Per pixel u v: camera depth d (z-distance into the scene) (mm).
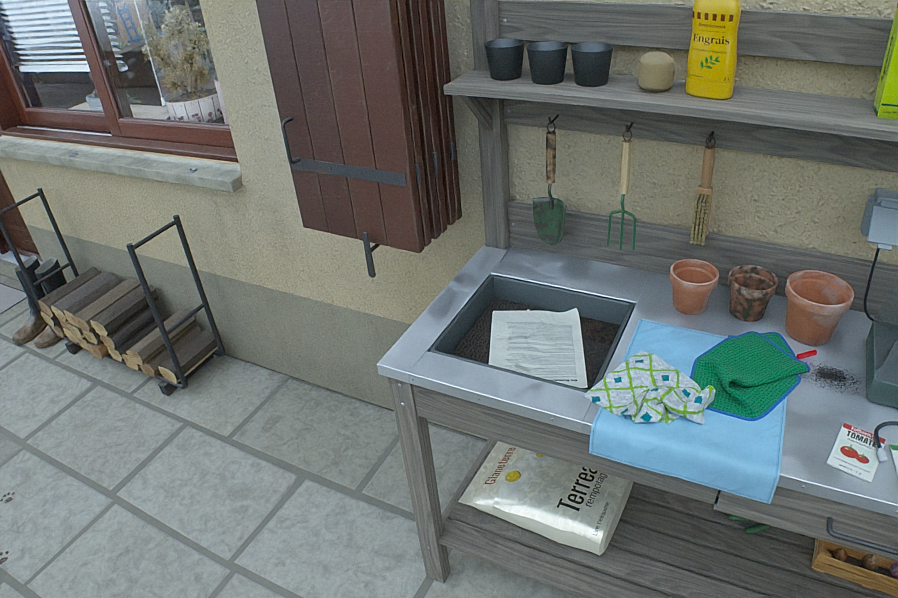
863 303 1365
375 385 2439
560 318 1566
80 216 2847
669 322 1410
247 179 2156
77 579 1895
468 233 1840
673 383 1237
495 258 1701
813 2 1134
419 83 1410
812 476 1018
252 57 1857
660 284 1539
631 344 1356
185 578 1888
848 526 1032
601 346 1465
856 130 1048
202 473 2256
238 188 2168
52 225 2862
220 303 2649
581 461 1269
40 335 2995
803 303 1243
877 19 1072
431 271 1986
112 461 2329
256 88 1916
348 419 2447
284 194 2109
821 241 1374
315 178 1621
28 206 3061
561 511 1626
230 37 1853
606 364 1311
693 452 1092
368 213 1591
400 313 2155
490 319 1587
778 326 1363
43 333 3007
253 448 2352
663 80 1223
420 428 1469
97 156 2515
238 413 2514
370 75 1366
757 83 1265
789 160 1316
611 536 1644
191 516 2092
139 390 2678
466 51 1537
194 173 2221
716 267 1498
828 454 1052
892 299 1327
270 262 2338
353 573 1880
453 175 1638
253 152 2072
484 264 1680
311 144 1567
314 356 2526
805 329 1279
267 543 1988
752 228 1438
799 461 1048
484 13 1401
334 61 1393
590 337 1494
